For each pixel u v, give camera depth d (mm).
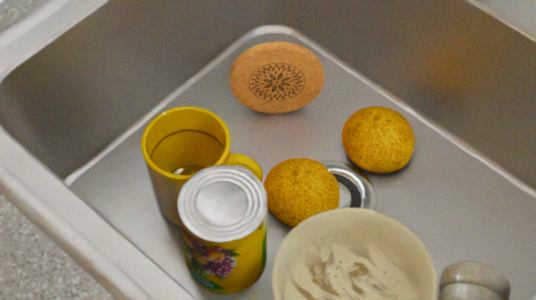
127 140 963
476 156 950
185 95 997
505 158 929
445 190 927
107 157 951
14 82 807
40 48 811
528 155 904
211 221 789
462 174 938
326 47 1028
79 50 850
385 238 848
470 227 903
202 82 1007
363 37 975
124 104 943
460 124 947
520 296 861
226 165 821
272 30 1049
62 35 822
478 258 884
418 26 907
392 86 988
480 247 890
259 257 837
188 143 906
